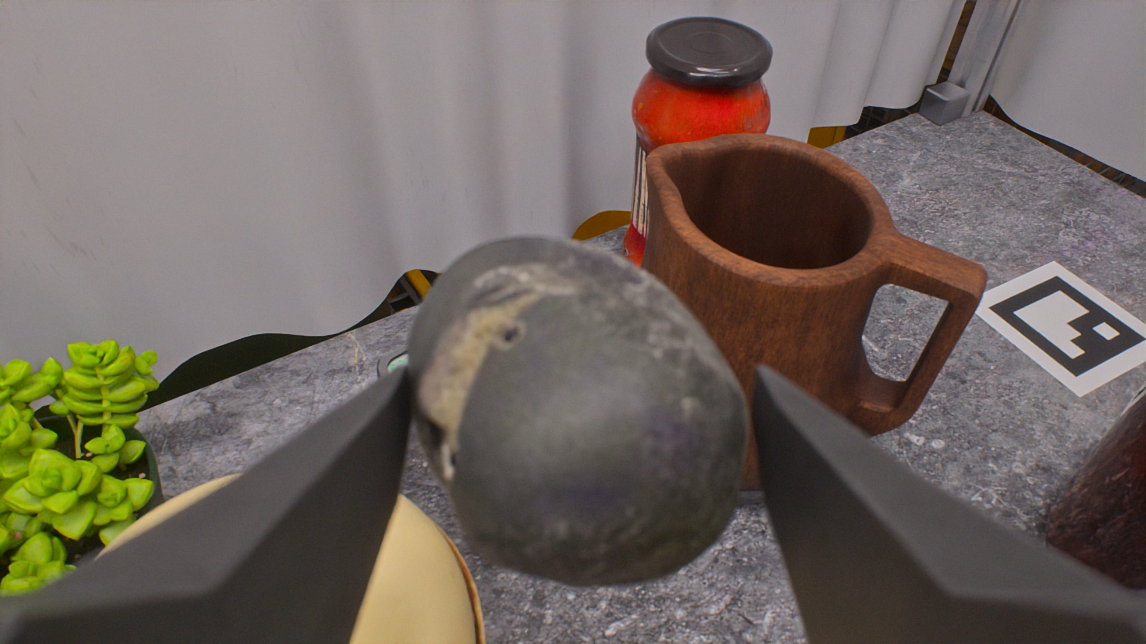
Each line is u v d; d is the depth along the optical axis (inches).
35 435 13.74
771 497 4.54
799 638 15.21
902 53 27.73
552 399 3.84
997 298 22.01
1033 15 27.24
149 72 15.36
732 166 15.23
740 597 15.78
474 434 4.06
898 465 3.70
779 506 4.42
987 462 18.13
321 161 17.58
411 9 16.90
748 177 15.54
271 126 16.37
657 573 4.75
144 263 17.85
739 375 13.95
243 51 15.16
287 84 16.02
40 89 14.50
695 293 13.37
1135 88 25.09
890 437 18.61
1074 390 19.67
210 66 15.27
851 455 3.79
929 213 24.74
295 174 17.33
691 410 4.04
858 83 27.17
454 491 4.18
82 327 17.37
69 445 15.32
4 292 16.45
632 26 20.36
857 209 14.39
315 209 18.17
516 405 3.92
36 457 12.44
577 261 4.88
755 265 12.56
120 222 16.94
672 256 13.48
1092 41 25.46
